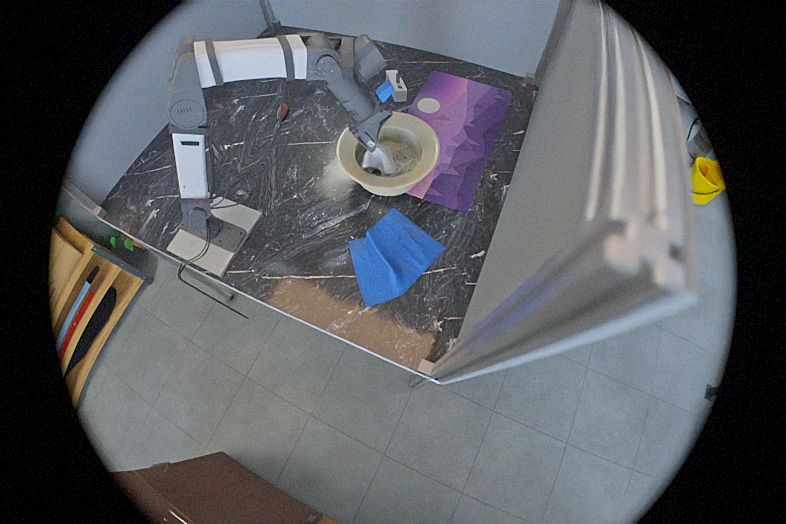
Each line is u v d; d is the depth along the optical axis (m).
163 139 0.934
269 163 0.872
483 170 0.844
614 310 0.113
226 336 1.574
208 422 1.408
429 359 0.655
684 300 0.088
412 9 0.951
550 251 0.252
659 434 1.333
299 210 0.806
